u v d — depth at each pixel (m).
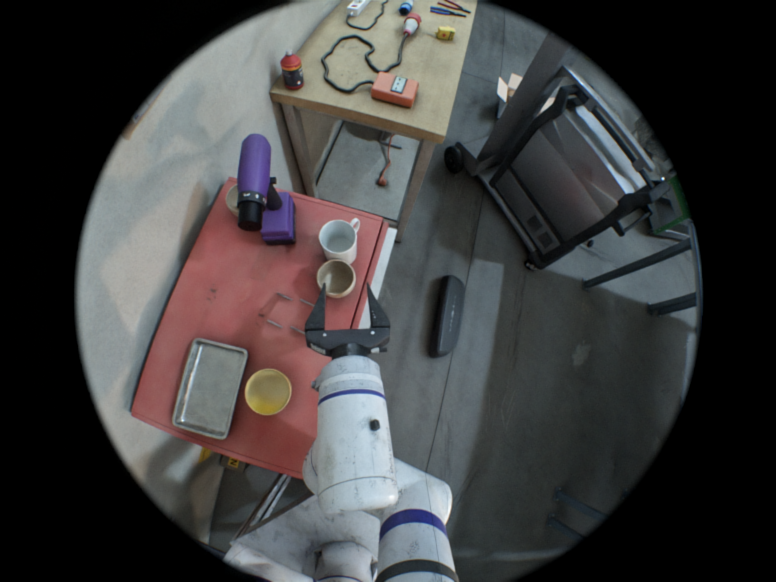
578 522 1.409
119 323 0.518
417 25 0.925
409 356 1.551
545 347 1.652
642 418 1.611
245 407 0.593
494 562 1.318
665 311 1.747
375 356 1.531
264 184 0.482
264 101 0.809
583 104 1.129
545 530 1.386
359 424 0.334
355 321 0.682
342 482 0.290
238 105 0.696
